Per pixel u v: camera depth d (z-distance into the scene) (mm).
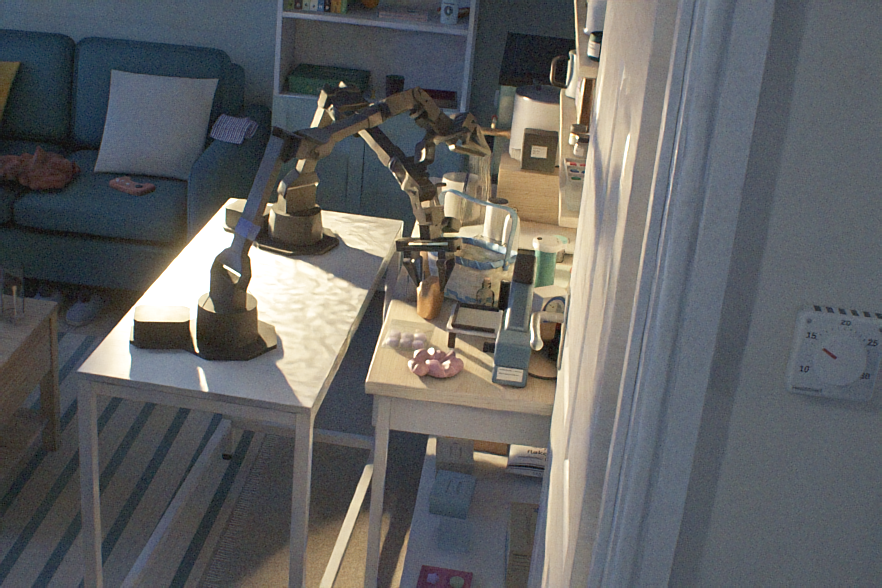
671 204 1183
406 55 4875
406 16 4610
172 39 4962
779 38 1117
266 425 3663
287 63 4796
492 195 3659
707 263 1184
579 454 1669
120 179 4482
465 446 3447
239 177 4436
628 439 1289
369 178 4757
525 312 2642
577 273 2214
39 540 3267
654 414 1248
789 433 1260
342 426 3976
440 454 3398
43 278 4455
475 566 3041
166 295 2840
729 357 1235
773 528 1302
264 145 4826
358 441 3639
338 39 4875
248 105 4947
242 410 2459
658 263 1210
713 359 1237
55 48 4754
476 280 2859
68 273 4436
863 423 1248
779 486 1283
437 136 2811
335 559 3097
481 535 3164
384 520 3519
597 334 1607
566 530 1771
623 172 1513
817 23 1109
